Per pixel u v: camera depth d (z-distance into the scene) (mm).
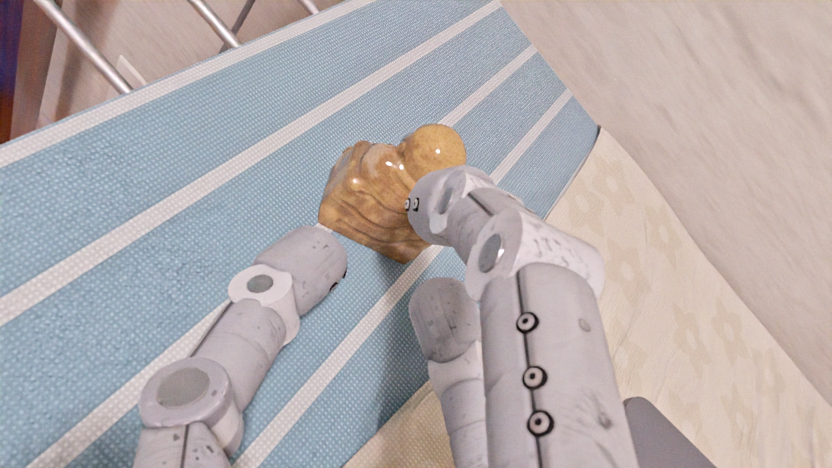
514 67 323
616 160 339
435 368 162
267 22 531
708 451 279
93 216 156
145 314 153
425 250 224
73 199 154
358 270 201
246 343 128
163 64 643
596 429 70
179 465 102
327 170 211
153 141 175
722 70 362
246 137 196
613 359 264
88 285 148
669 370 287
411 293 211
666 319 305
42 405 132
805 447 340
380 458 174
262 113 204
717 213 414
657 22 366
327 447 168
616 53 389
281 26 526
